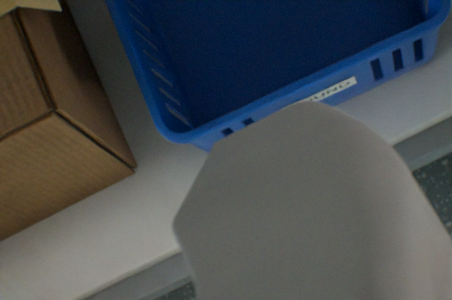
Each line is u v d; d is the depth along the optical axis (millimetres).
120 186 956
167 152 954
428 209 96
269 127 126
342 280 79
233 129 866
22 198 893
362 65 844
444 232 99
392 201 88
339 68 814
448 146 927
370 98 928
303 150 110
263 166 112
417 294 77
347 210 89
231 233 99
